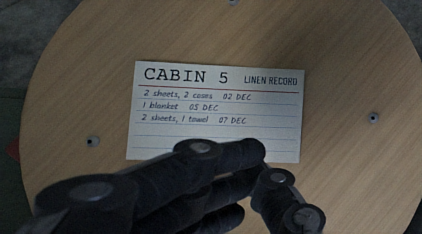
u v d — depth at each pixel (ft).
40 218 0.186
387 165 0.615
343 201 0.601
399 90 0.627
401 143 0.621
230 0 0.592
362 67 0.621
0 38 2.391
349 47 0.621
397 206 0.612
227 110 0.583
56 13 2.448
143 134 0.560
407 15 2.788
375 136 0.616
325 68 0.613
